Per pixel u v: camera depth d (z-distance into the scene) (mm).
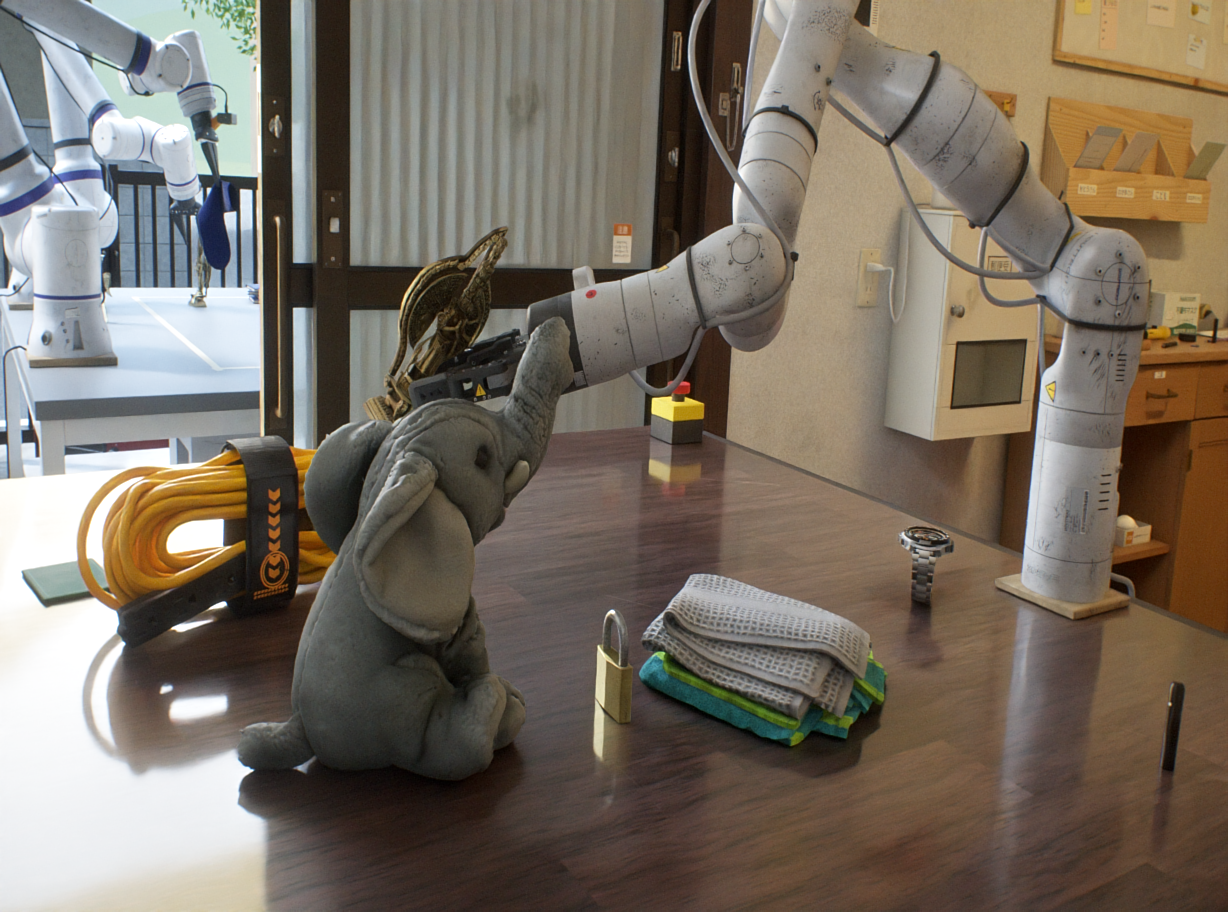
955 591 1299
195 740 872
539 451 876
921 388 2920
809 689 941
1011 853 793
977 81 3025
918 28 2883
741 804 830
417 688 807
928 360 2895
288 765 831
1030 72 3129
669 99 2557
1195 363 3179
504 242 1035
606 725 932
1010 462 3304
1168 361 3085
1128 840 816
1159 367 3087
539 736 908
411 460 801
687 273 1024
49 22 2687
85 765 827
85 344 2735
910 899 734
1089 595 1259
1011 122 3120
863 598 1257
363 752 811
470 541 824
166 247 10370
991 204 1217
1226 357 3239
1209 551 3383
